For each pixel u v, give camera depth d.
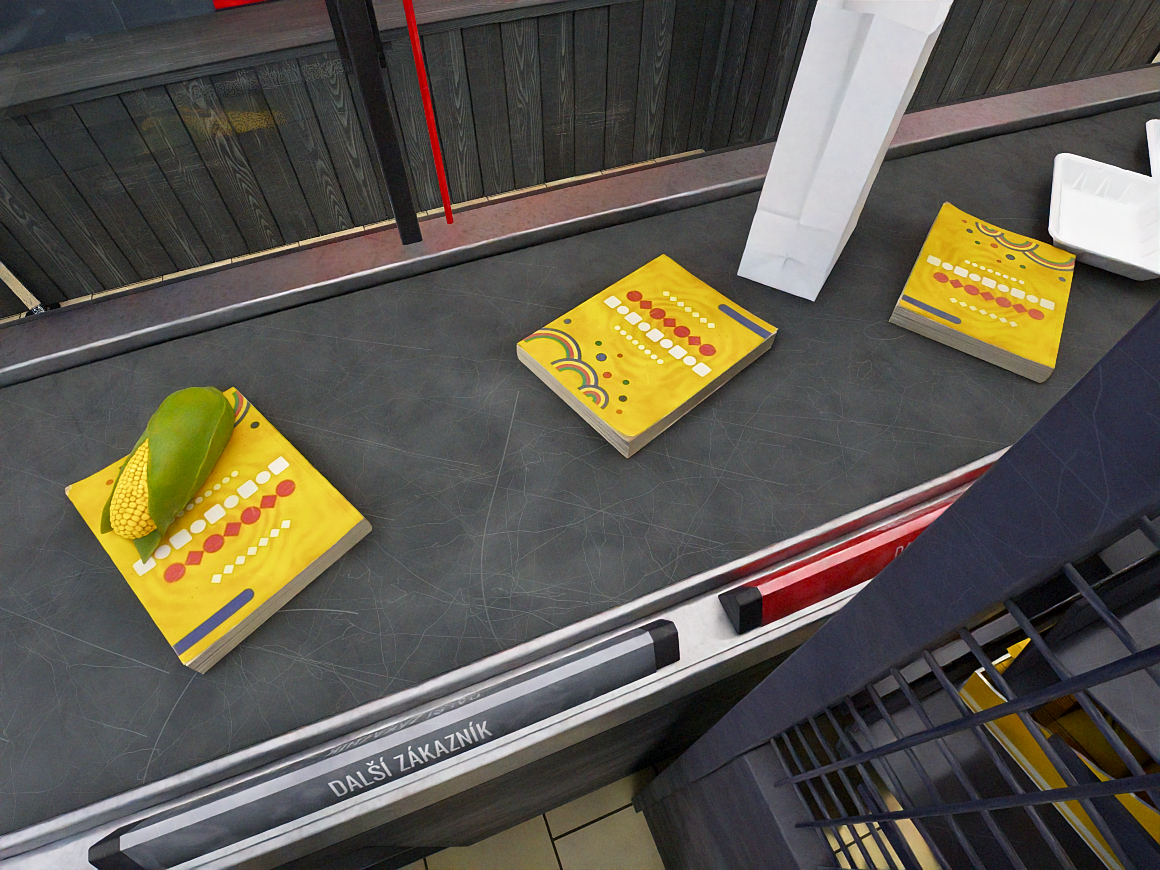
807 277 0.655
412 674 0.446
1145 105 0.953
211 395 0.506
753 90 1.932
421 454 0.557
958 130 0.853
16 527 0.513
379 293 0.681
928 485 0.515
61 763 0.408
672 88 2.084
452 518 0.520
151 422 0.476
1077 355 0.629
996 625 0.317
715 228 0.748
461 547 0.505
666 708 0.518
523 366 0.618
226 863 0.365
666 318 0.626
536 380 0.608
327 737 0.416
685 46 1.981
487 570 0.493
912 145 0.837
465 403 0.591
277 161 1.785
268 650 0.455
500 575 0.491
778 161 0.579
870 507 0.503
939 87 2.060
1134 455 0.107
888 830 0.313
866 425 0.576
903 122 0.863
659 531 0.513
